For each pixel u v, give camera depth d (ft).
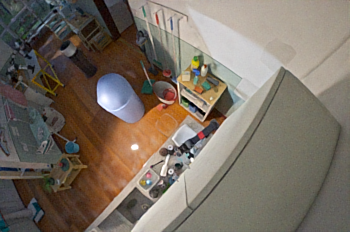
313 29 1.671
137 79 9.209
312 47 1.946
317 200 0.753
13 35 9.616
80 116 8.817
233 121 1.935
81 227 6.734
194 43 4.826
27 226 5.591
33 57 7.389
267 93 1.100
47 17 12.212
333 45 1.508
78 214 7.005
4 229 3.189
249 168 0.942
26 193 7.393
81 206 7.166
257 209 0.846
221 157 1.142
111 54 9.995
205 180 1.042
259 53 3.224
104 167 7.821
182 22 4.291
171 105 8.571
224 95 6.262
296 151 0.932
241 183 0.918
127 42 10.193
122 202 5.047
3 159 3.342
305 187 0.833
